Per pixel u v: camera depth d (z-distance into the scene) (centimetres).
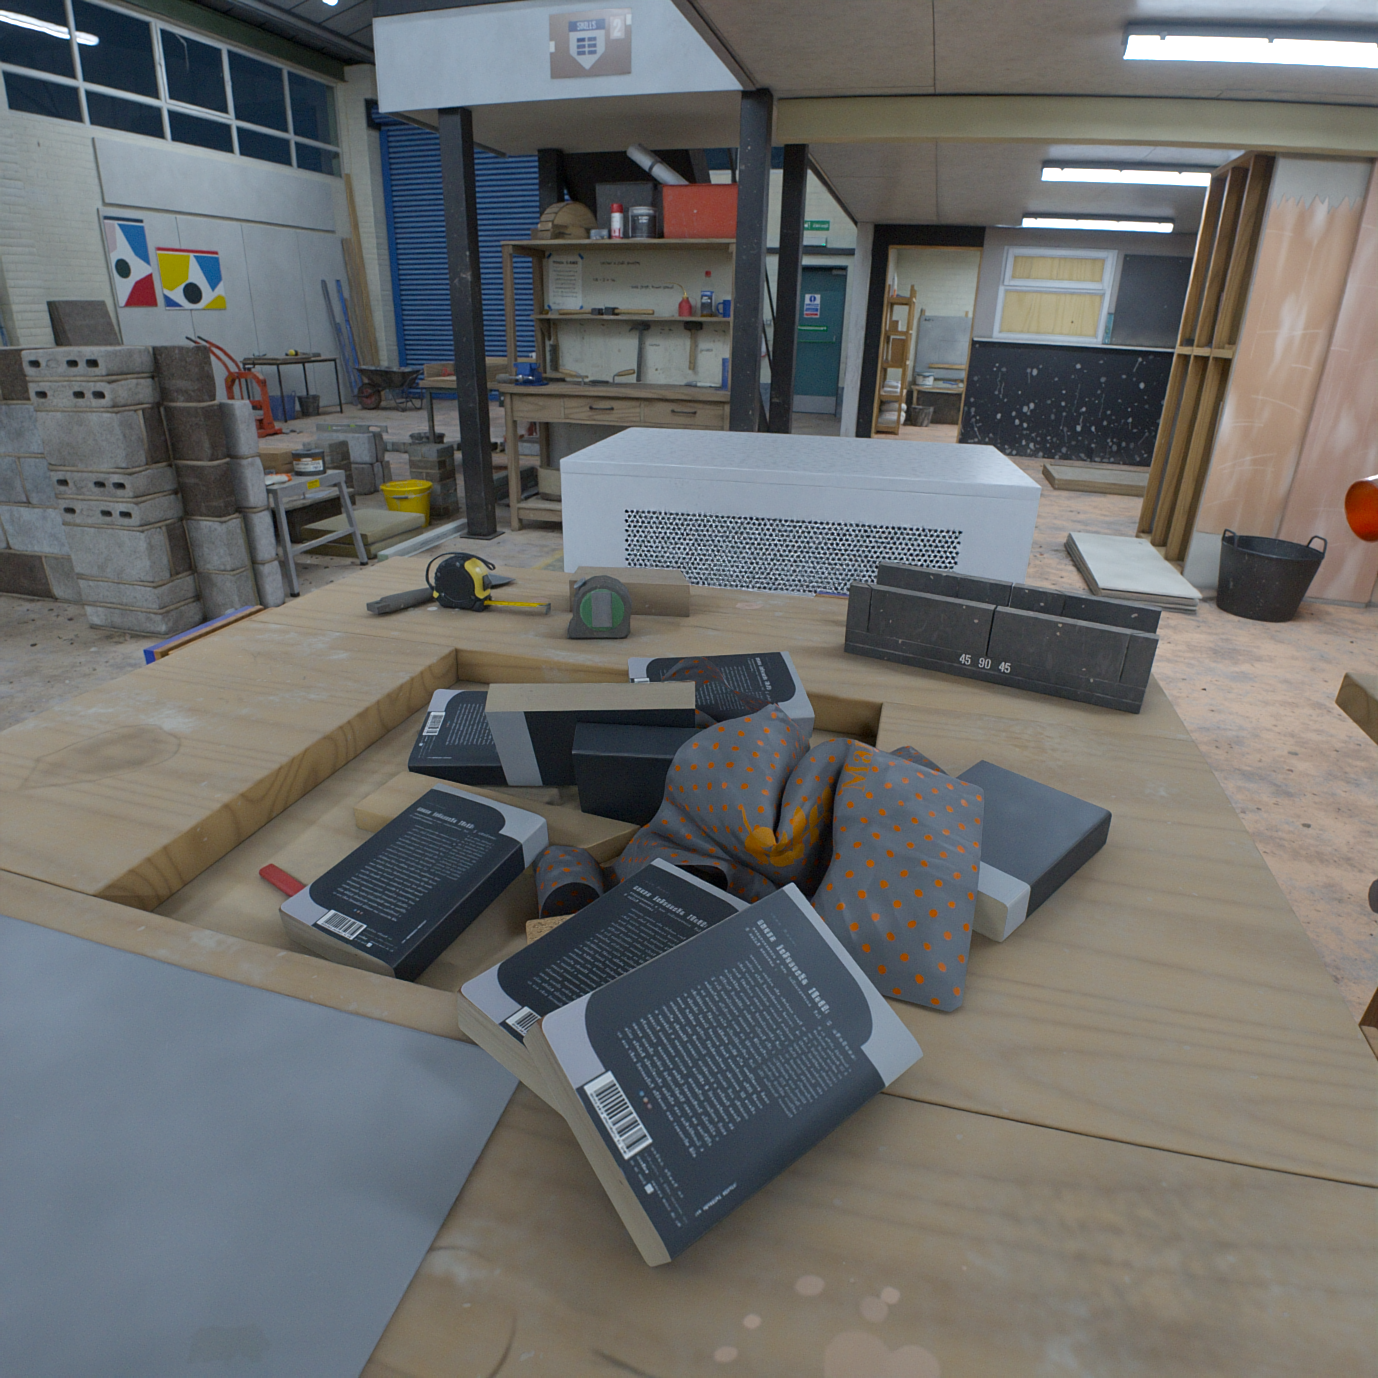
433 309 1282.6
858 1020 41.6
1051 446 865.3
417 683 91.7
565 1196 36.7
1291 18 241.0
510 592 118.5
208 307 986.6
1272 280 370.6
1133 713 85.7
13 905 53.3
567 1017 37.0
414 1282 32.9
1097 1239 35.0
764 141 370.3
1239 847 63.2
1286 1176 37.5
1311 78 296.1
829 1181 37.7
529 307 1241.9
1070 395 841.0
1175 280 773.6
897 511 165.0
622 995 38.6
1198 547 426.2
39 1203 34.5
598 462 171.6
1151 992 48.9
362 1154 37.9
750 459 178.3
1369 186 342.8
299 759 74.3
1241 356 386.6
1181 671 323.4
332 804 74.6
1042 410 853.9
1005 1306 32.4
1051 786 71.5
